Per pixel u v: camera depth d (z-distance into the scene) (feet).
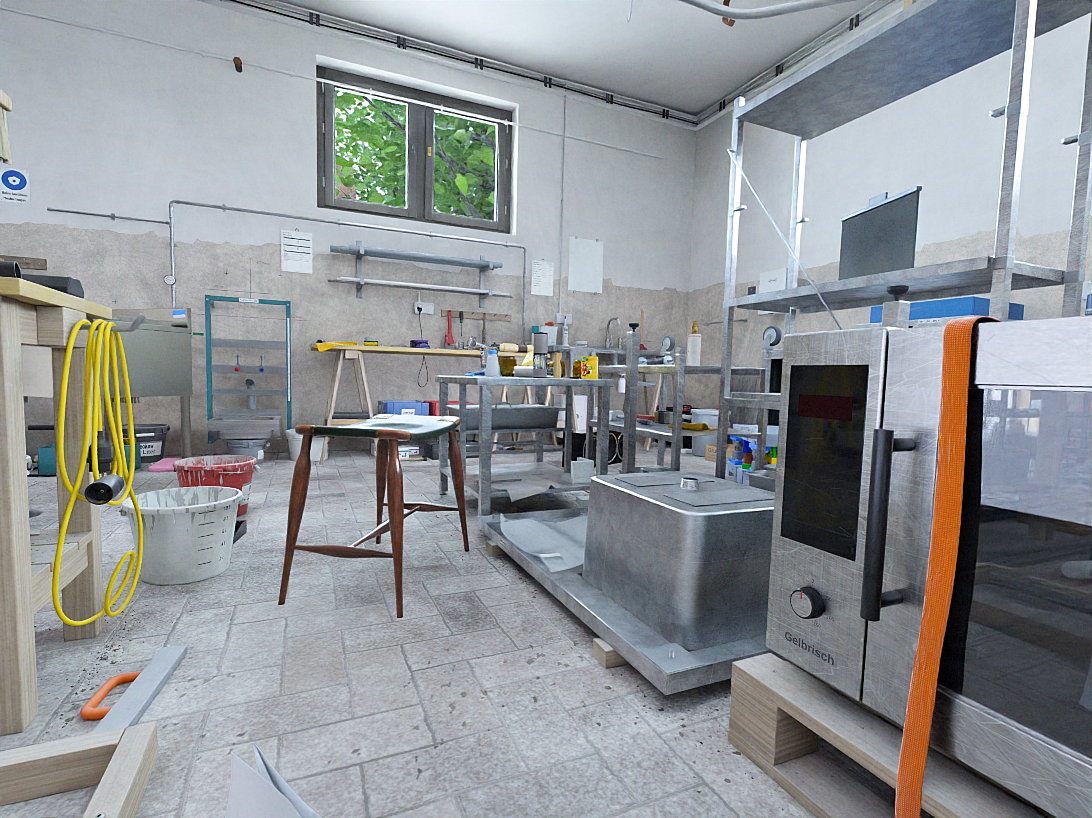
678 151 17.566
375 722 3.195
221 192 12.574
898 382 2.303
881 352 2.370
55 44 11.190
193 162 12.310
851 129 12.784
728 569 3.958
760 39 13.632
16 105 11.023
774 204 14.877
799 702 2.701
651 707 3.412
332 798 2.619
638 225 17.182
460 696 3.475
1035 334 1.872
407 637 4.231
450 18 13.140
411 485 9.945
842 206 13.011
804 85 6.250
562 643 4.201
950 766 2.274
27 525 3.088
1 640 2.955
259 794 1.368
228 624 4.368
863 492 2.450
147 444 11.457
